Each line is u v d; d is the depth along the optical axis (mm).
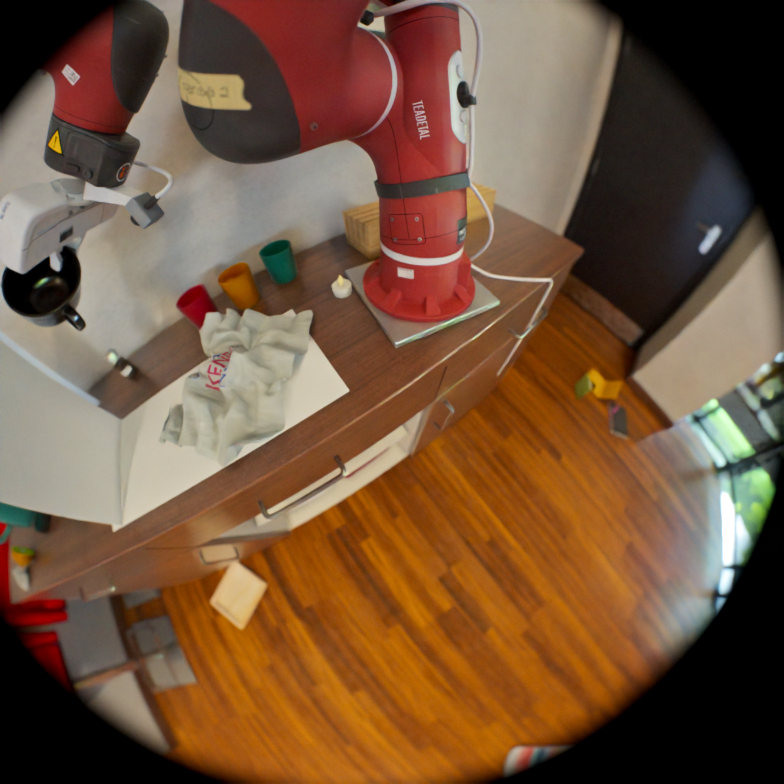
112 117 88
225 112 91
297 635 662
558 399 1127
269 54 61
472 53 310
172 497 257
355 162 470
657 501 639
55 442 177
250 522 631
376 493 1023
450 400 614
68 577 158
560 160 824
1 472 83
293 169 415
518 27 238
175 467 283
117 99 78
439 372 390
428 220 262
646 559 503
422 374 327
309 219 526
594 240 1124
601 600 493
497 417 1140
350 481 970
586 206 1041
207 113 90
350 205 554
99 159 104
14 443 113
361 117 157
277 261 560
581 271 1343
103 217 194
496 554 777
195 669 500
